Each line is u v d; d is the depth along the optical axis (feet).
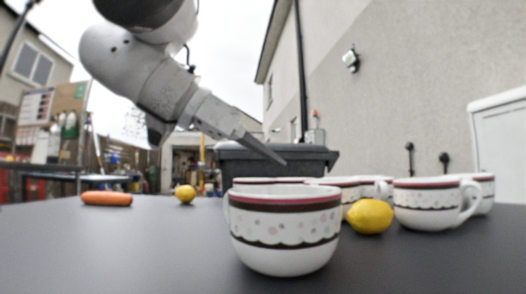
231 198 0.498
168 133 0.838
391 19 3.675
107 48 0.512
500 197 1.357
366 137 5.212
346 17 5.685
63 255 0.368
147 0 0.347
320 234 0.427
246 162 3.166
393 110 4.092
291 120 13.087
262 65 22.011
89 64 0.518
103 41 0.503
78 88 3.056
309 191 0.725
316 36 8.416
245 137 0.825
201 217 1.157
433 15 2.513
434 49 2.706
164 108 0.650
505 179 1.314
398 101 3.916
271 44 17.799
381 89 4.478
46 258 0.314
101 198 1.165
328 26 7.103
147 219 0.981
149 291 0.338
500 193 1.363
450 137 2.616
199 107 0.680
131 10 0.349
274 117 18.692
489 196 0.644
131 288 0.331
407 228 0.773
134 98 0.623
